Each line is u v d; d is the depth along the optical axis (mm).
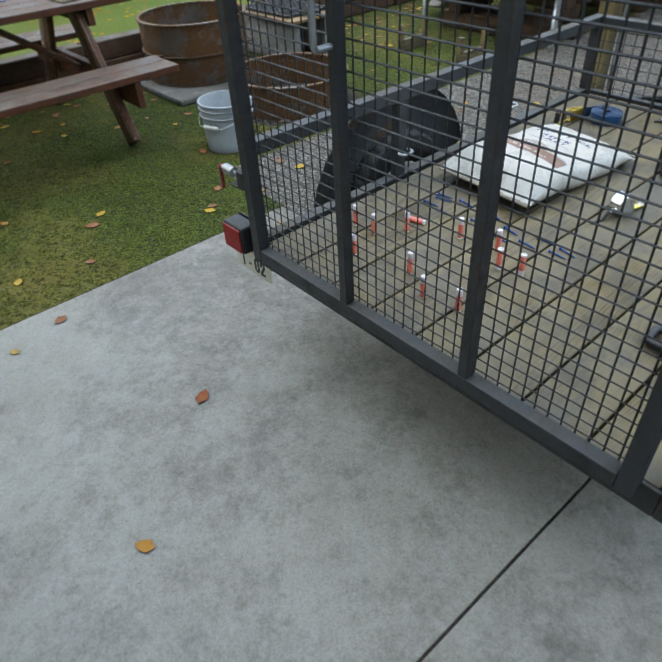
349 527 1550
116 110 3482
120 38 4560
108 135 3743
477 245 1080
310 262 1723
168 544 1534
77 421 1879
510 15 836
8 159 3518
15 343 2191
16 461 1766
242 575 1461
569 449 1141
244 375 2007
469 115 3740
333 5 1078
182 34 4064
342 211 1341
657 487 1095
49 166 3403
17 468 1745
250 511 1599
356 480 1661
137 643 1347
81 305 2357
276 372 2012
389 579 1437
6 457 1779
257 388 1957
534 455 1701
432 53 4814
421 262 1699
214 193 3061
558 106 2586
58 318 2290
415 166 2157
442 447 1737
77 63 3655
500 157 978
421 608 1380
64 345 2170
